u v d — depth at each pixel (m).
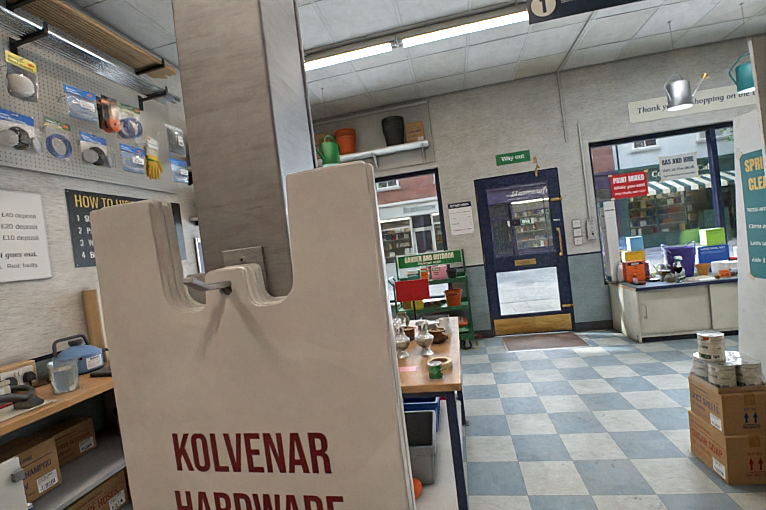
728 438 1.704
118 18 2.647
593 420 2.480
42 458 1.638
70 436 1.940
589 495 1.789
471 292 4.888
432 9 3.040
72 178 2.313
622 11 3.369
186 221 3.302
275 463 0.300
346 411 0.286
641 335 3.866
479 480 2.020
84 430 2.014
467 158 4.821
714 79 4.206
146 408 0.324
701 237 4.273
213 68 0.330
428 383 1.488
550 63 4.306
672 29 3.793
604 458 2.059
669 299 3.819
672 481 1.797
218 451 0.311
